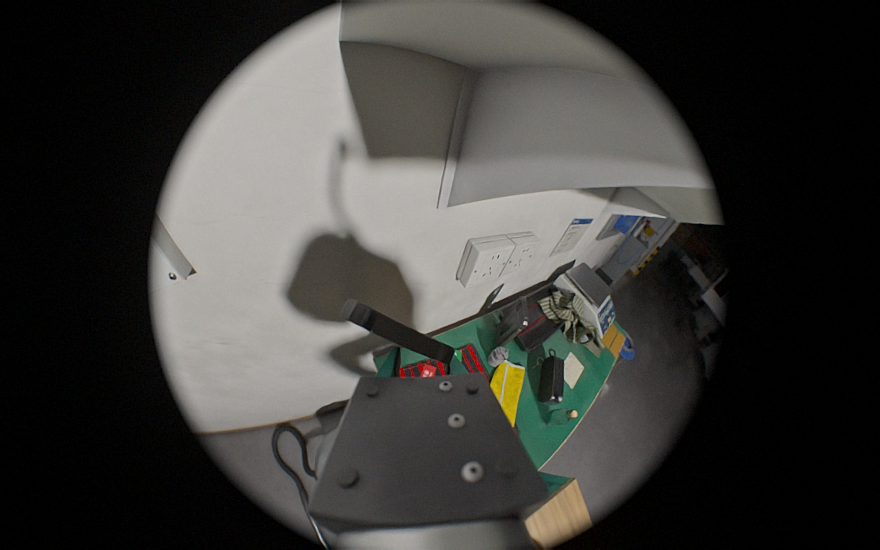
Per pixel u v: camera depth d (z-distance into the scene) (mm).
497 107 104
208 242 93
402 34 54
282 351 255
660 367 1259
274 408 446
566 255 628
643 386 1092
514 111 94
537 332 521
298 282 185
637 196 378
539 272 589
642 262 2481
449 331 484
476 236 284
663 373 1195
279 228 133
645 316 1920
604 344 521
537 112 81
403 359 409
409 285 296
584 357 476
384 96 100
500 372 412
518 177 114
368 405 61
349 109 97
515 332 381
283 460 516
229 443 425
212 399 229
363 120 108
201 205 73
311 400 525
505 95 94
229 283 130
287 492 398
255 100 56
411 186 175
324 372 391
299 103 76
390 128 123
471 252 278
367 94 94
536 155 95
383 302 296
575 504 166
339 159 123
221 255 109
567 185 85
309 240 159
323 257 182
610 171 60
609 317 557
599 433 827
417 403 65
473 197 163
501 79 89
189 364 138
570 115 65
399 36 56
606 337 546
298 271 176
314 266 183
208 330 139
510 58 65
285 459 524
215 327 145
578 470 653
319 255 178
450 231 250
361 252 205
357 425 50
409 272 272
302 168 111
